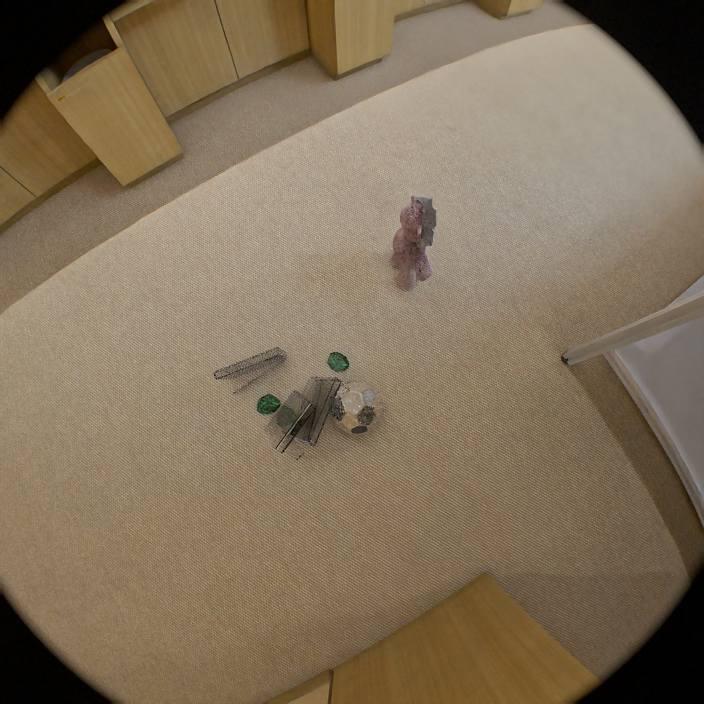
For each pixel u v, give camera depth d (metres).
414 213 0.839
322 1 1.043
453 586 0.951
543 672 0.519
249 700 0.890
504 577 0.952
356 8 1.053
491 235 1.175
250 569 0.973
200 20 1.004
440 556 0.970
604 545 0.959
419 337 1.106
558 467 1.012
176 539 0.994
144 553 0.986
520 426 1.041
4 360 1.123
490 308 1.121
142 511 1.012
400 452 1.034
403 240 0.950
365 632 0.930
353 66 1.271
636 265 1.144
